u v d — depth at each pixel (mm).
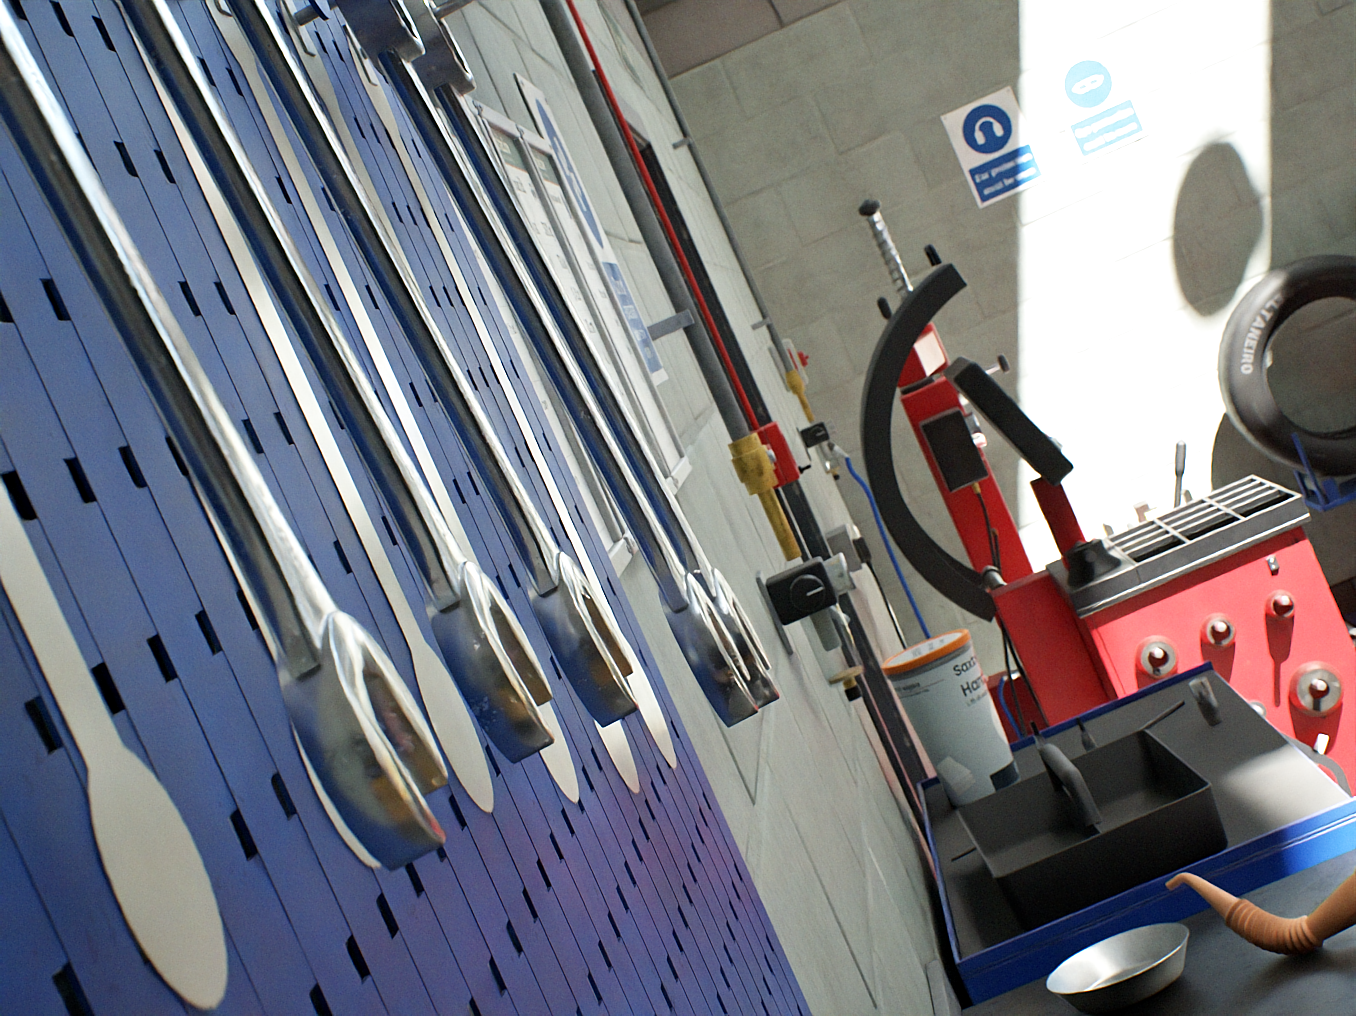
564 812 848
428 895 620
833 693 3178
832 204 8239
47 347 509
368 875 575
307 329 567
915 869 3294
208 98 568
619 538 1526
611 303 2290
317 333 567
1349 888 2377
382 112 1137
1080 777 2889
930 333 7309
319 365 567
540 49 2939
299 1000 489
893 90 8198
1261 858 2751
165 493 546
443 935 619
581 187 2575
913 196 8226
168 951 430
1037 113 8185
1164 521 5405
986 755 3519
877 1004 2011
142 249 616
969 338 8260
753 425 3748
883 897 2544
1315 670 4975
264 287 732
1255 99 8152
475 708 560
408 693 458
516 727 564
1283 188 8175
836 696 3214
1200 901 2758
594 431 996
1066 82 8168
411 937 588
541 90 2659
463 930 640
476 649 558
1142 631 5027
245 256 725
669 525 1141
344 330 828
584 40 3708
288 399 702
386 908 581
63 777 419
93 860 415
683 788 1163
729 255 7412
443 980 600
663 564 995
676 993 909
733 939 1120
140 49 707
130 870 428
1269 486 5283
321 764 416
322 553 664
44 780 409
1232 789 3037
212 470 425
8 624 423
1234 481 8265
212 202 713
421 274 1047
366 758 415
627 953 850
